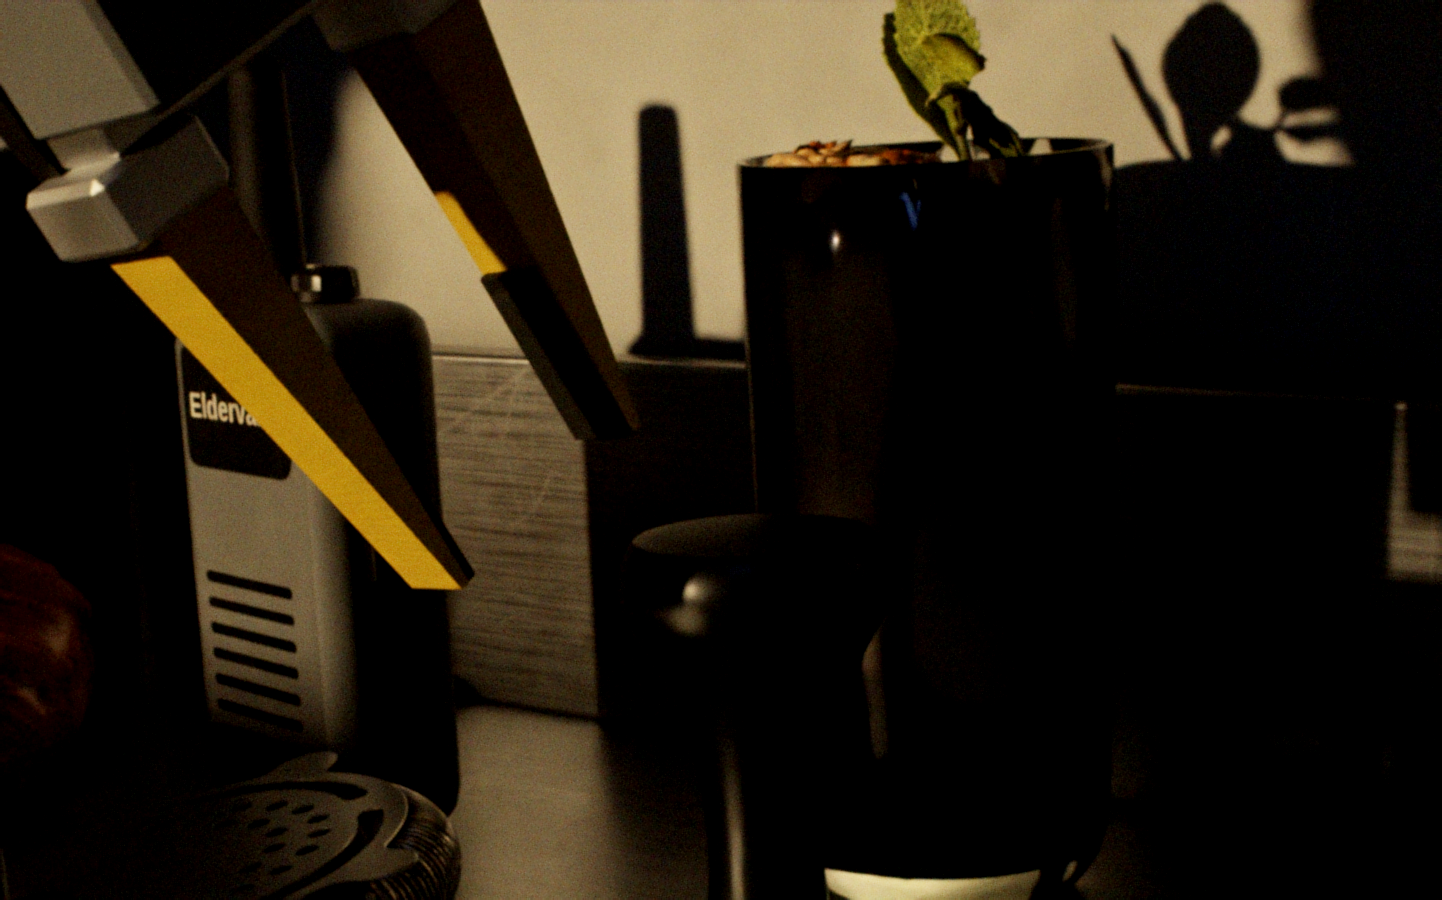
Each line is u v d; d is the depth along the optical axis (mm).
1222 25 572
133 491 818
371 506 442
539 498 709
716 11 658
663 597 465
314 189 761
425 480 606
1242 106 573
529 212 449
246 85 614
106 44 384
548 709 723
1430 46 544
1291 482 568
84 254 418
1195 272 588
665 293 685
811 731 475
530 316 459
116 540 828
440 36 438
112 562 831
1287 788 582
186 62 389
